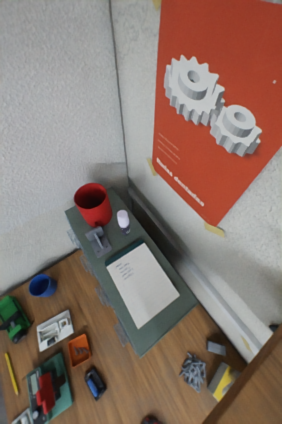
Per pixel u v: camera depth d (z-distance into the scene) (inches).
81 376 21.41
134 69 12.64
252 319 15.79
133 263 15.96
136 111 15.15
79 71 12.90
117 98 16.10
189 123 10.52
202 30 7.40
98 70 13.59
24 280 28.13
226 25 6.61
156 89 11.44
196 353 22.60
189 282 25.66
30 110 12.78
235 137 8.51
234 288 15.79
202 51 7.83
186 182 13.68
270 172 8.07
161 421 19.42
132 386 20.94
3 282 25.21
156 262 16.01
